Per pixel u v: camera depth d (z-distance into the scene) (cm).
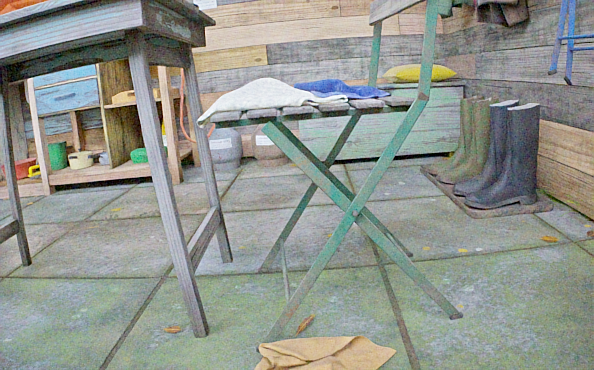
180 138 288.2
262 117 73.0
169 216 81.4
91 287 114.4
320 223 154.3
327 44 270.3
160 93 237.2
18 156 279.0
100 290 112.4
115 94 245.1
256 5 265.1
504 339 75.8
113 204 206.1
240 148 265.5
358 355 77.2
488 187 155.6
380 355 76.5
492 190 151.4
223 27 269.1
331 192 77.3
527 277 98.1
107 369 76.9
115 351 83.6
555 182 145.6
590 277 91.8
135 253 139.0
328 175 112.0
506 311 85.2
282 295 104.7
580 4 111.7
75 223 177.9
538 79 149.9
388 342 81.2
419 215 152.5
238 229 155.4
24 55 107.1
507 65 176.6
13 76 118.9
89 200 219.2
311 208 172.7
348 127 111.2
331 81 85.5
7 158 121.7
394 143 74.2
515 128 144.2
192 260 89.7
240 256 130.9
